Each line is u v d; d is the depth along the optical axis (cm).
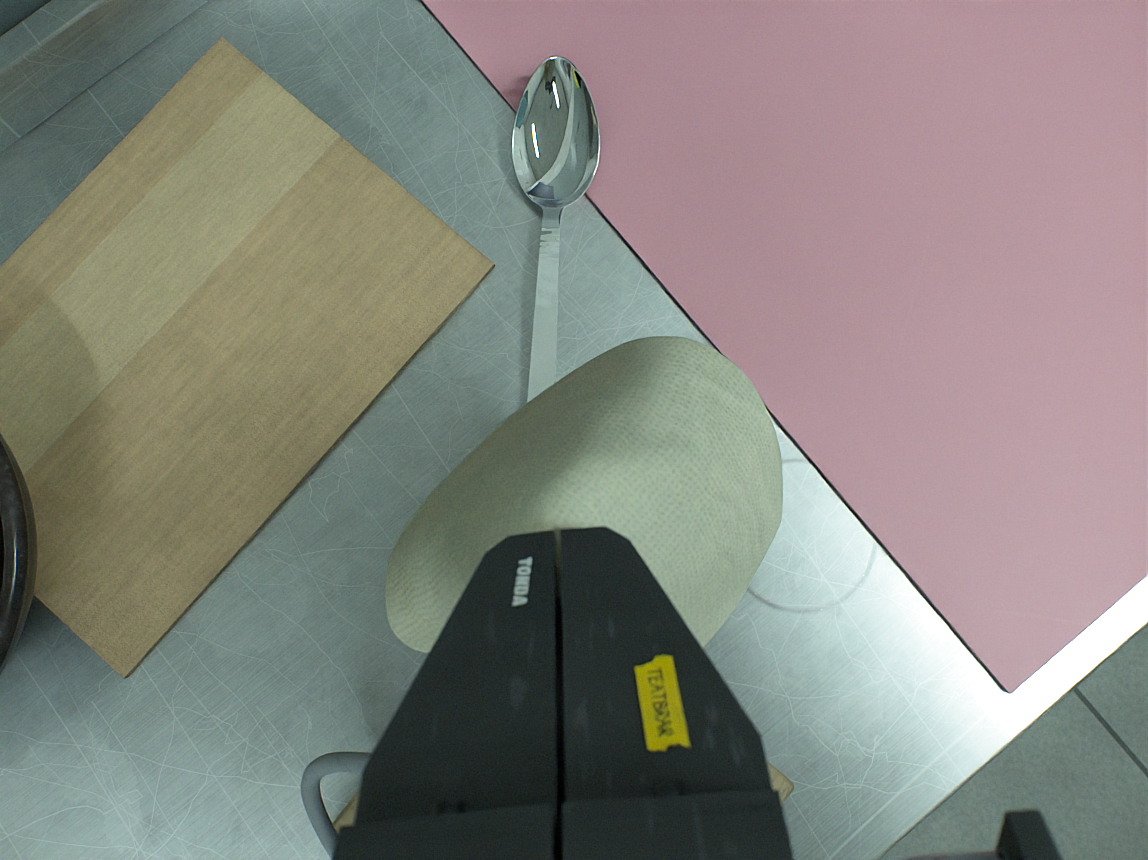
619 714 17.2
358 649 41.2
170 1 43.8
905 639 41.0
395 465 42.3
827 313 42.7
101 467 42.0
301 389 42.3
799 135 43.8
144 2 42.8
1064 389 42.1
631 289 43.3
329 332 42.7
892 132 43.8
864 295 42.8
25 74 41.7
